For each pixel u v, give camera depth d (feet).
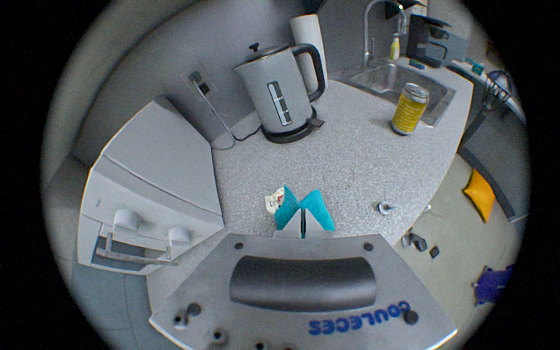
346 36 1.256
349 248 0.225
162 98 0.772
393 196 0.648
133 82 0.594
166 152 0.625
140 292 0.618
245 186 1.024
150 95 0.800
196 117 1.284
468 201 1.837
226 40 0.854
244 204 0.940
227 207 0.973
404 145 0.774
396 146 0.794
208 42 0.785
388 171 0.732
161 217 0.465
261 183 0.991
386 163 0.762
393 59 1.596
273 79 0.705
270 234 0.772
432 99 1.250
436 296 1.219
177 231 0.551
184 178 0.697
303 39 0.916
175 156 0.703
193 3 0.415
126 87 0.568
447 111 0.743
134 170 0.351
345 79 1.479
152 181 0.436
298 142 1.093
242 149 1.279
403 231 0.533
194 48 0.759
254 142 1.275
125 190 0.281
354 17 1.011
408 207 0.581
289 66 0.684
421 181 0.612
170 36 0.540
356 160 0.848
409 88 0.536
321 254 0.220
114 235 0.317
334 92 1.366
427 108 1.432
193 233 0.691
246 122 1.548
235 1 0.565
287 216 0.723
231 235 0.291
